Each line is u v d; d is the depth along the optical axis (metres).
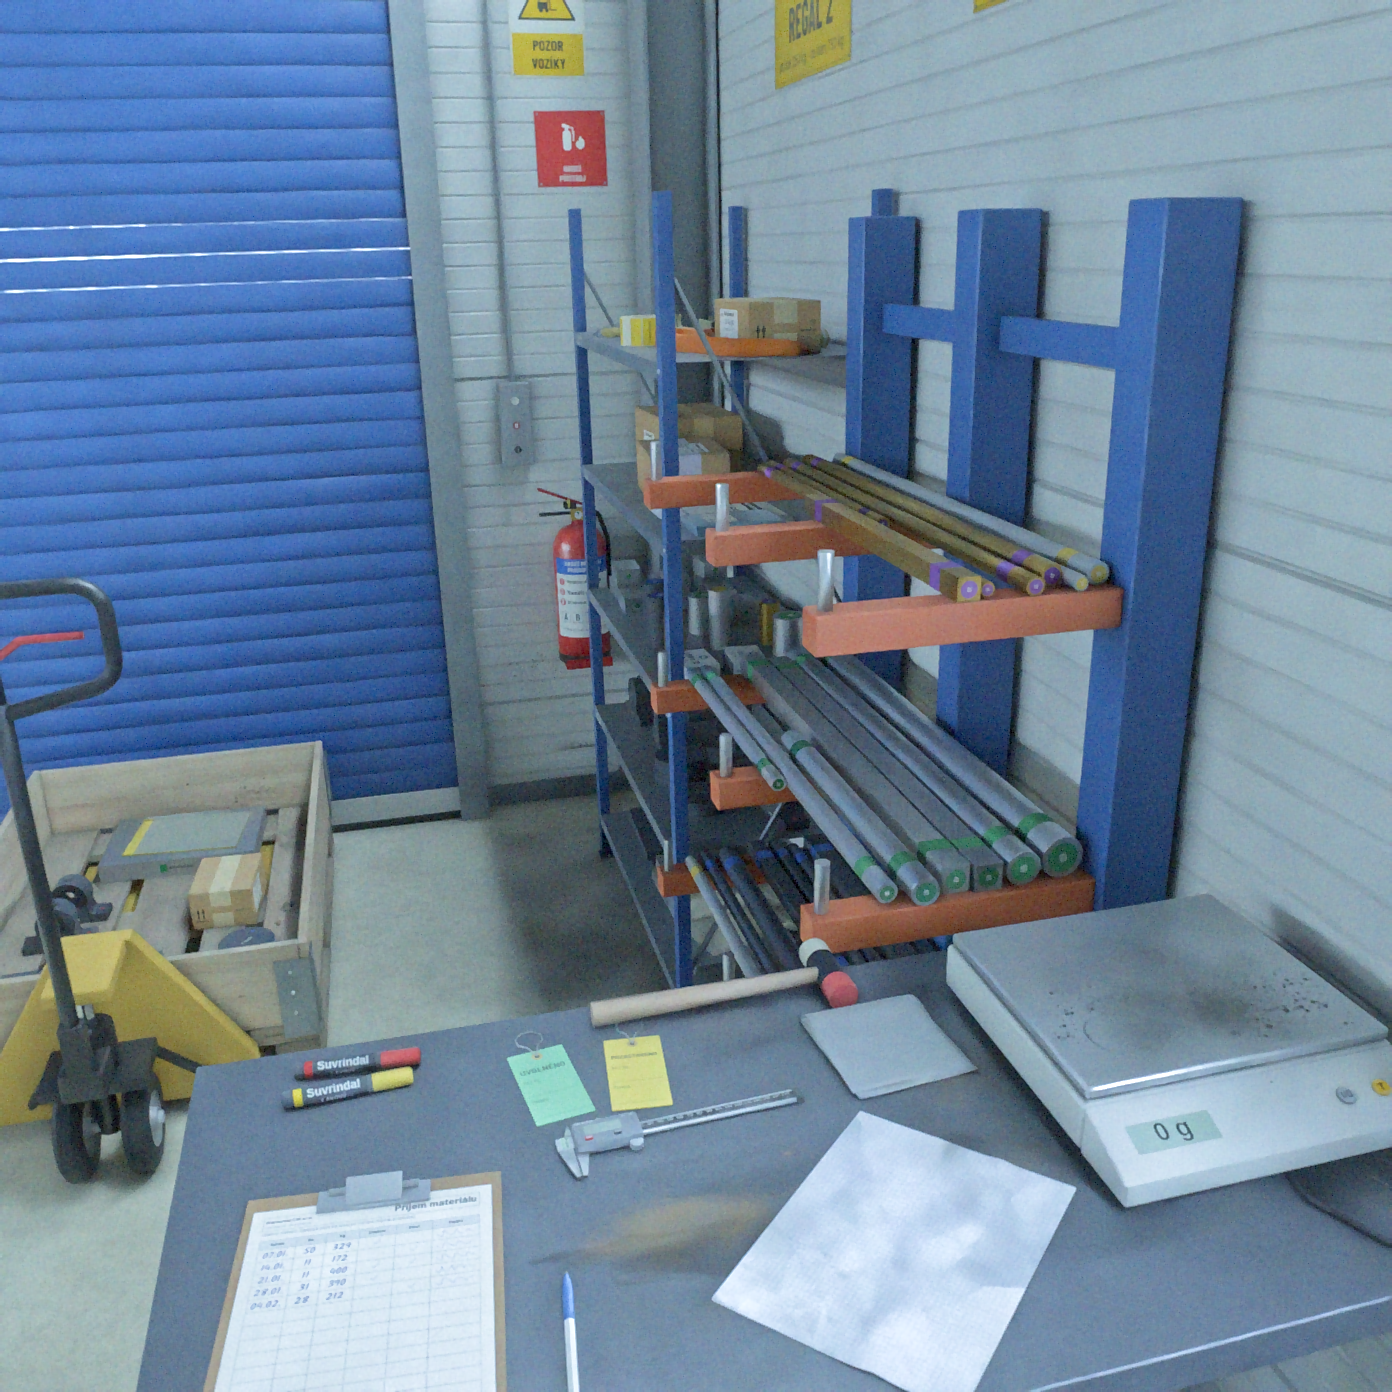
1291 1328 0.987
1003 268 1.841
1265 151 1.388
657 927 3.087
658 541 2.512
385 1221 1.110
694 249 3.596
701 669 2.475
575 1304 1.024
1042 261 1.875
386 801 3.947
